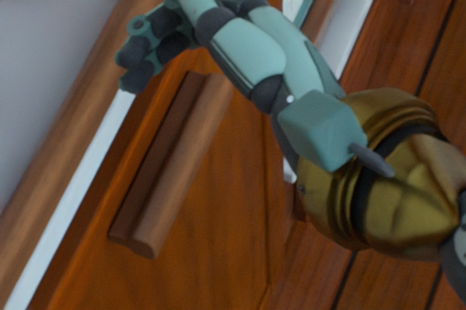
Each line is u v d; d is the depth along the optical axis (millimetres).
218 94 762
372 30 1496
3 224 592
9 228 591
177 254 933
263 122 1073
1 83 668
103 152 666
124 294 826
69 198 637
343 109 398
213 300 1122
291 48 512
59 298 682
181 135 749
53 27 684
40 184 603
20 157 645
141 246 721
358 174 468
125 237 724
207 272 1058
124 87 565
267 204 1213
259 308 1370
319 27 1357
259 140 1089
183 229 926
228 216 1066
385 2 1525
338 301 1532
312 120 400
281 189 1246
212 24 516
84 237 696
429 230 439
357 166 463
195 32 523
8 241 588
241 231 1144
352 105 472
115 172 715
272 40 512
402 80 1683
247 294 1284
